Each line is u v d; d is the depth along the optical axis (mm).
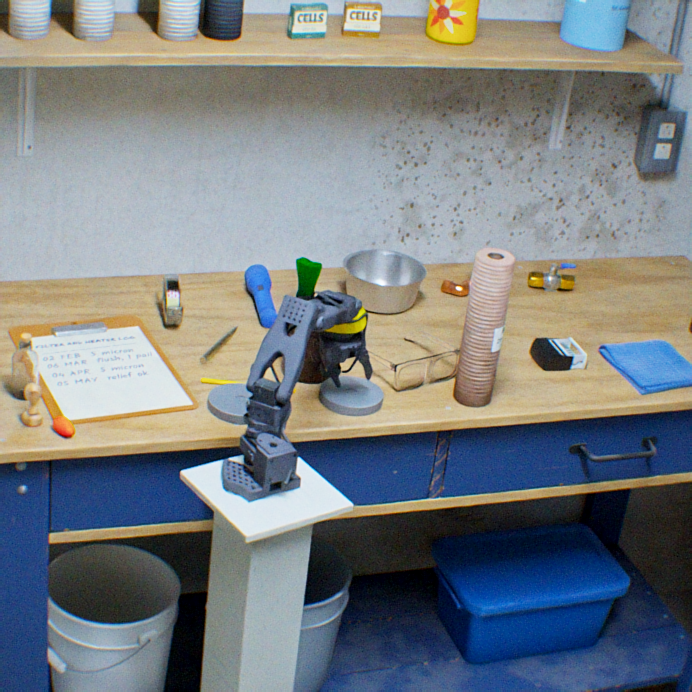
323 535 3111
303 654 2691
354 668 2858
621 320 2762
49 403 2258
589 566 2966
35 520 2233
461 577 2879
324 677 2786
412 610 3044
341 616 3000
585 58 2531
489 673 2888
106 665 2559
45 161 2543
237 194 2693
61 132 2529
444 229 2868
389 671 2862
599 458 2489
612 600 2937
